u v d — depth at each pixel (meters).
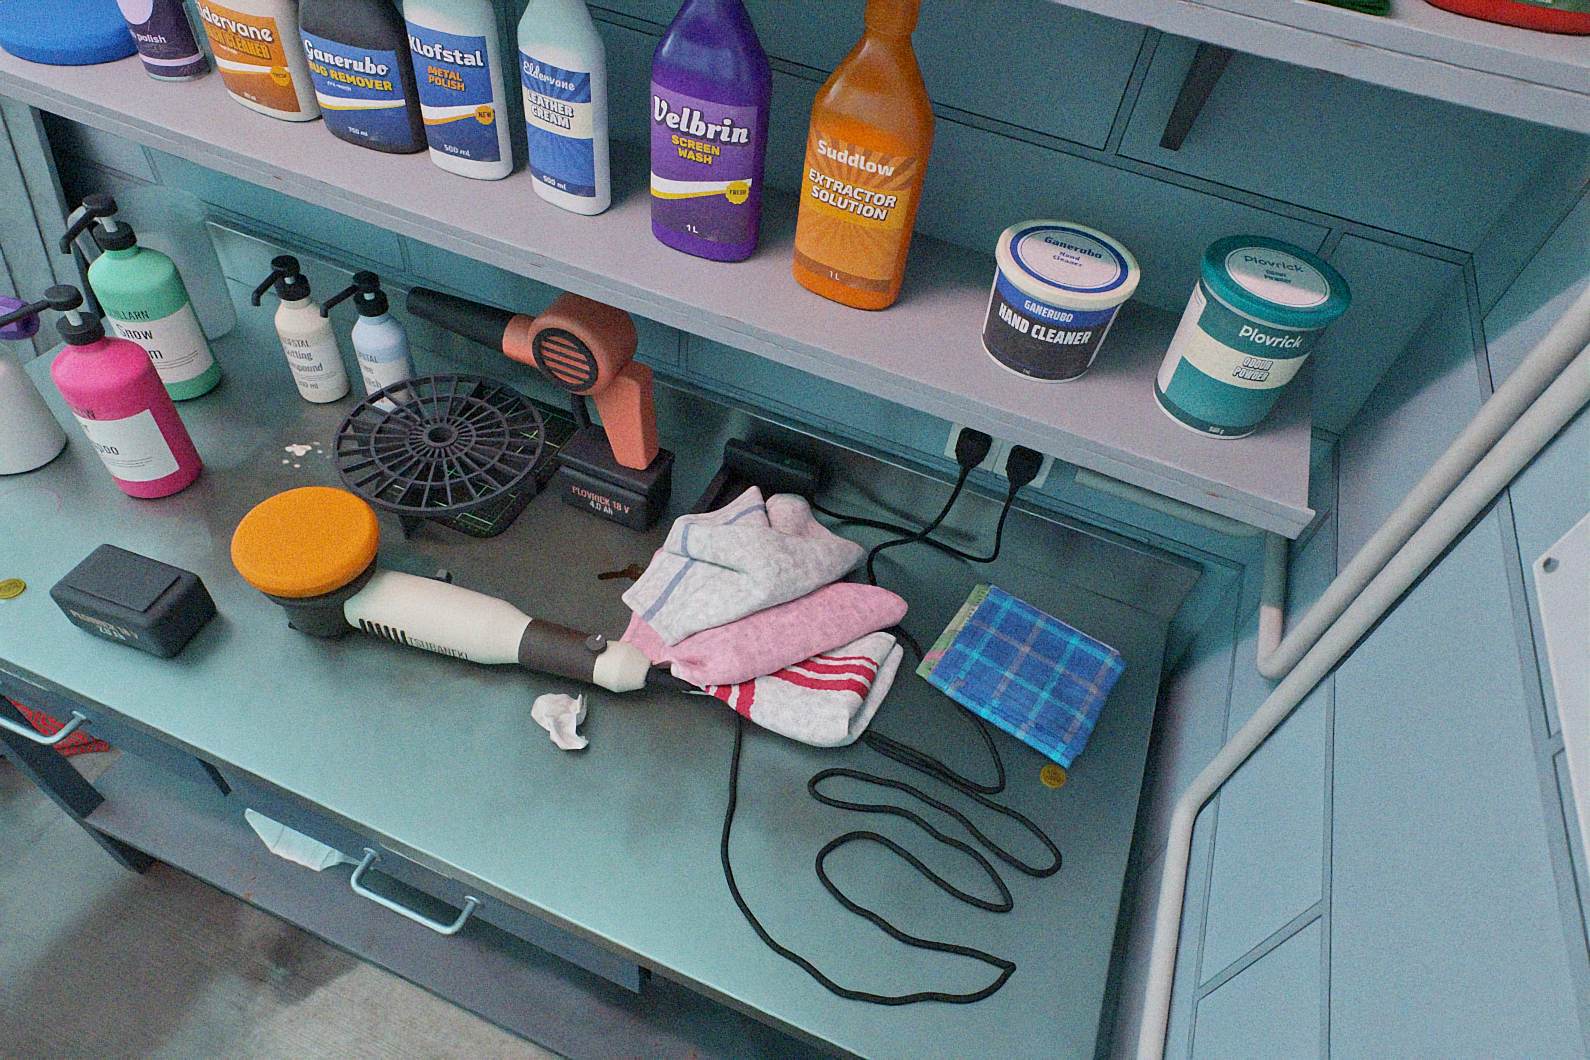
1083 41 0.786
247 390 1.243
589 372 0.994
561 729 0.964
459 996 1.416
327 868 1.516
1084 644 1.080
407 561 1.091
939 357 0.823
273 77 0.925
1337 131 0.762
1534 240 0.686
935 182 0.915
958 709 1.039
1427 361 0.790
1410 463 0.747
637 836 0.909
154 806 1.551
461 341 1.294
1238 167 0.807
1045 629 1.094
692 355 1.183
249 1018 1.566
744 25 0.744
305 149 0.931
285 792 0.912
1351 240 0.813
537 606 1.070
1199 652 1.137
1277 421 0.817
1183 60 0.768
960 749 1.010
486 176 0.923
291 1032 1.559
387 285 1.275
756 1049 1.413
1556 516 0.532
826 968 0.848
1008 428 0.778
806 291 0.866
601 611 1.075
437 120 0.891
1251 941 0.706
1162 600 1.141
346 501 0.978
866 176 0.762
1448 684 0.574
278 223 1.300
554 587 1.090
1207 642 1.120
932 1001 0.839
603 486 1.121
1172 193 0.841
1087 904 0.913
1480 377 0.686
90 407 1.002
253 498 1.126
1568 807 0.439
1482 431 0.608
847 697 0.979
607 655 0.967
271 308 1.356
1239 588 1.074
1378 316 0.847
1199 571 1.093
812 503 1.189
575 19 0.785
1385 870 0.566
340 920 1.467
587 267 0.833
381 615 0.973
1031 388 0.809
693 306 0.814
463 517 1.138
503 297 1.236
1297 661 0.799
